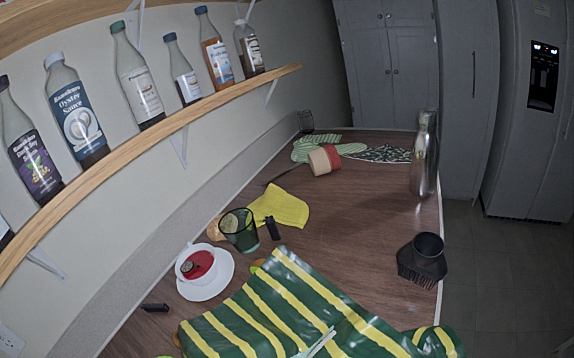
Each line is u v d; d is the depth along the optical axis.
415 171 0.480
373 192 0.579
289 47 0.955
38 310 0.212
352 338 0.230
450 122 1.210
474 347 0.700
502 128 1.002
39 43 0.178
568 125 0.549
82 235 0.332
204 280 0.413
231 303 0.372
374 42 1.275
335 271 0.416
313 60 1.197
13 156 0.154
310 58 1.160
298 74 1.058
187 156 0.573
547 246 0.872
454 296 0.990
